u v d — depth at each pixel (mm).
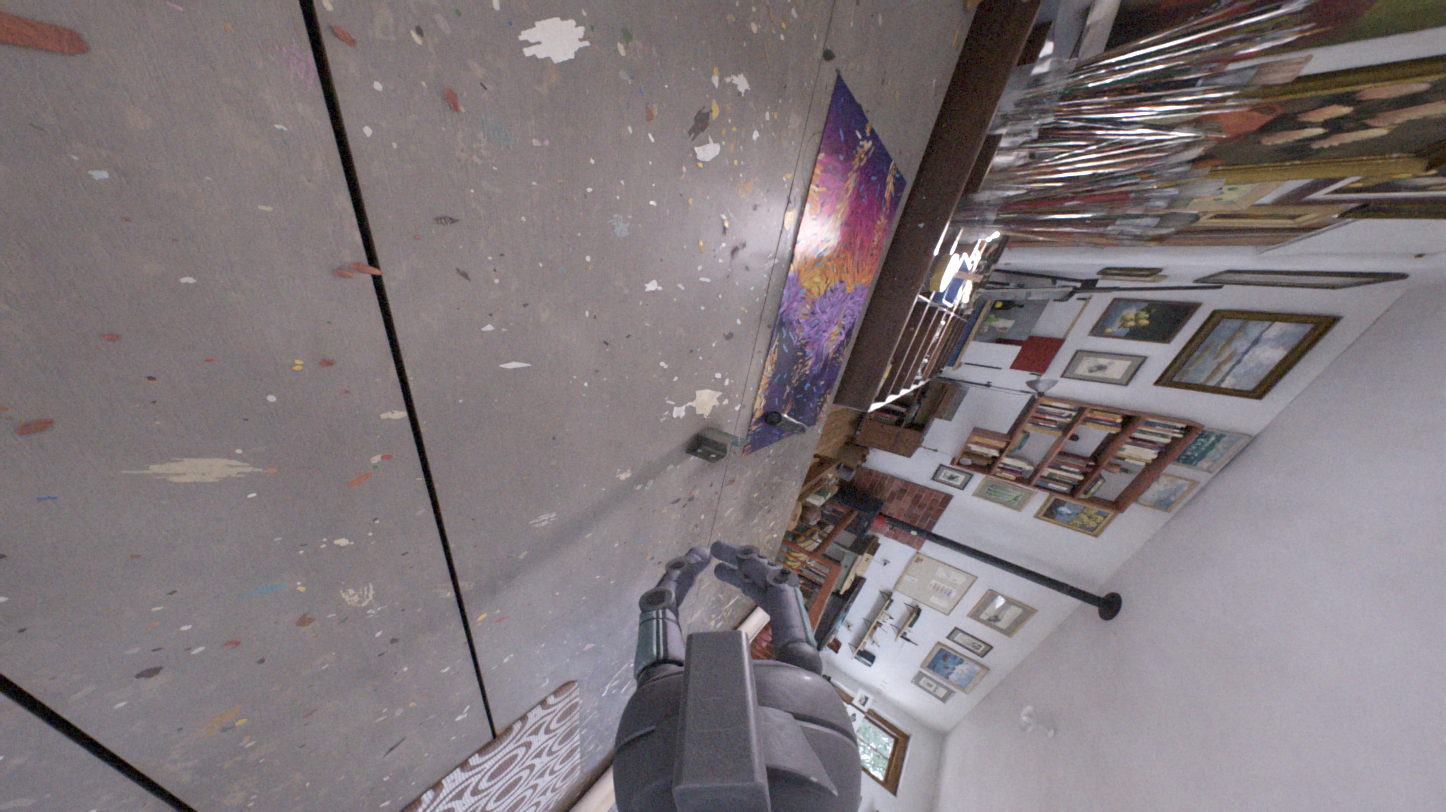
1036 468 3493
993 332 3314
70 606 123
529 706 359
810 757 71
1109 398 3091
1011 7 449
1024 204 522
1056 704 3172
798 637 102
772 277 359
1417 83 661
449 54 134
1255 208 1277
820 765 71
